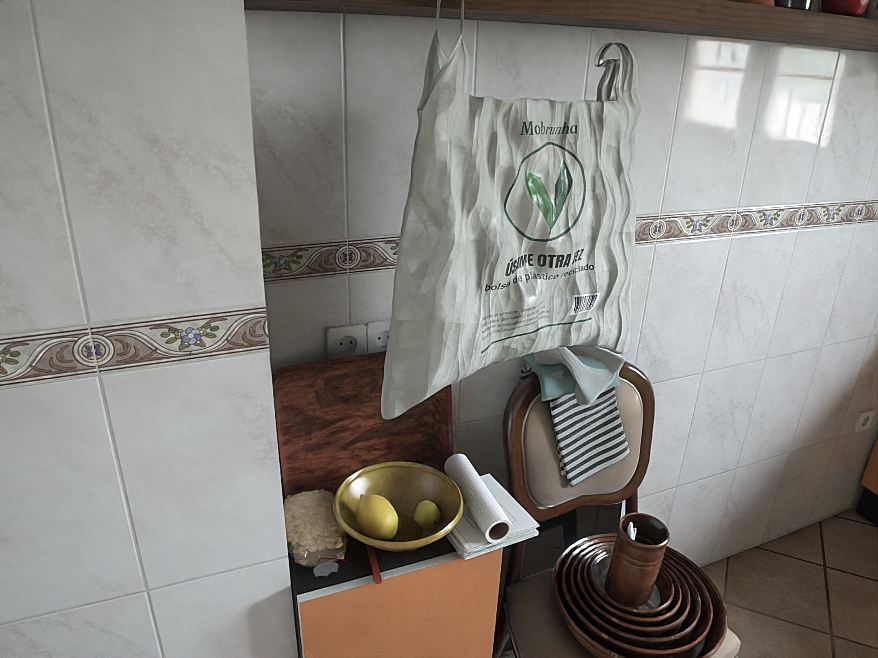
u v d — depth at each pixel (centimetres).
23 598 94.0
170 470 95.7
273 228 117.0
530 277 106.2
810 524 241.9
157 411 91.4
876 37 118.5
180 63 75.7
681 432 187.0
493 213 95.6
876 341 211.4
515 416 145.1
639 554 137.2
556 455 149.9
